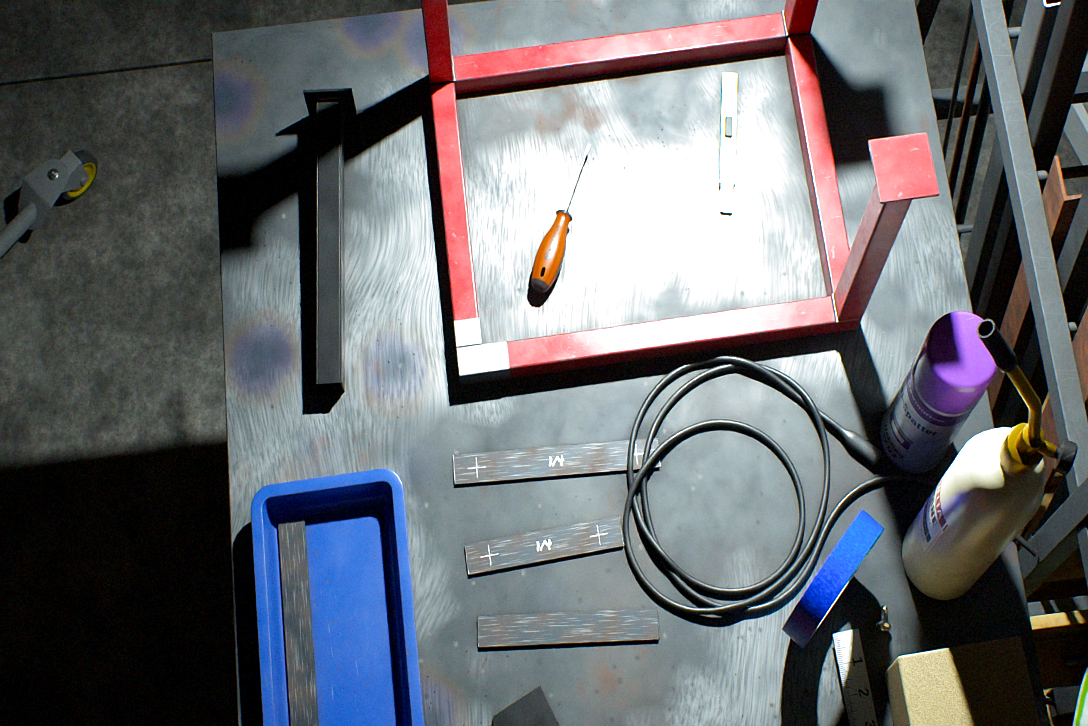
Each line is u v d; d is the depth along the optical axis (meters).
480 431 1.591
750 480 1.573
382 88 1.705
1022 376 1.186
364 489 1.554
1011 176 1.540
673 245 1.648
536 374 1.605
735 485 1.572
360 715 1.507
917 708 1.443
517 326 1.623
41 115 2.712
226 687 2.424
